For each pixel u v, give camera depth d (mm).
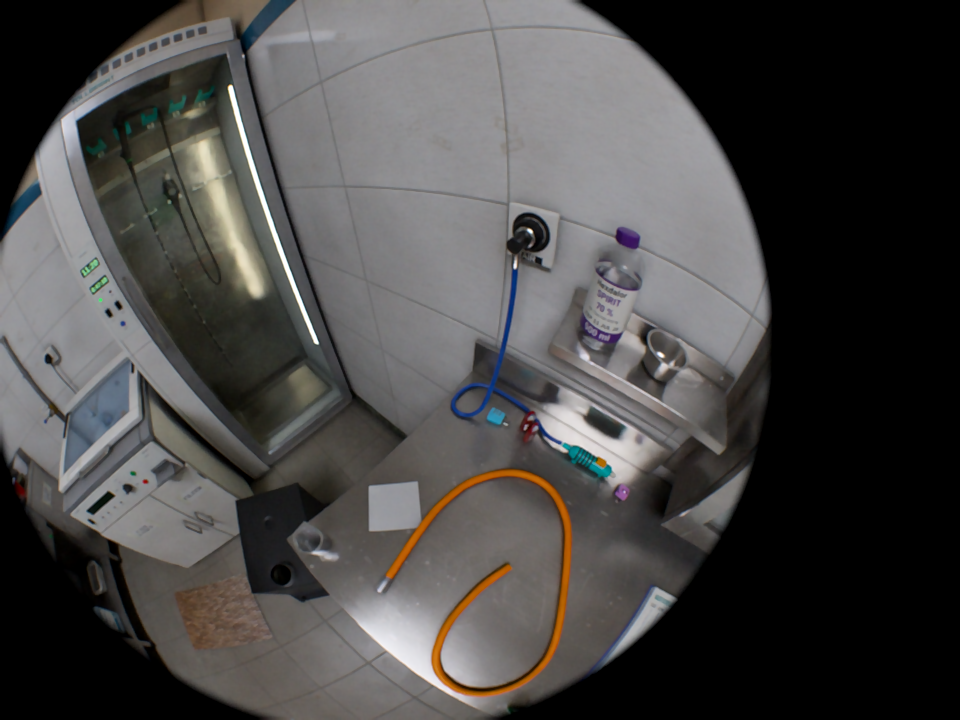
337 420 1696
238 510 907
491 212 426
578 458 443
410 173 499
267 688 472
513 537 389
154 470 704
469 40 229
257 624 786
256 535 826
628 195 231
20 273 444
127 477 629
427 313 733
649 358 249
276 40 430
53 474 740
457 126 361
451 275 590
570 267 368
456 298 619
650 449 350
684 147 119
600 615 203
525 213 361
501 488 467
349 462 1474
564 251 362
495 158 355
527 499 435
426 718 334
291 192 894
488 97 288
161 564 979
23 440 542
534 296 456
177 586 887
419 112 387
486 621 281
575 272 365
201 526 946
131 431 682
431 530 436
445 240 544
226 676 478
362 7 258
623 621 163
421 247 608
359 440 1570
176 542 860
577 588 270
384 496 501
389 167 526
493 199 407
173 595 832
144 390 830
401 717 356
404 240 636
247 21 411
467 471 510
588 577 277
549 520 391
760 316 98
